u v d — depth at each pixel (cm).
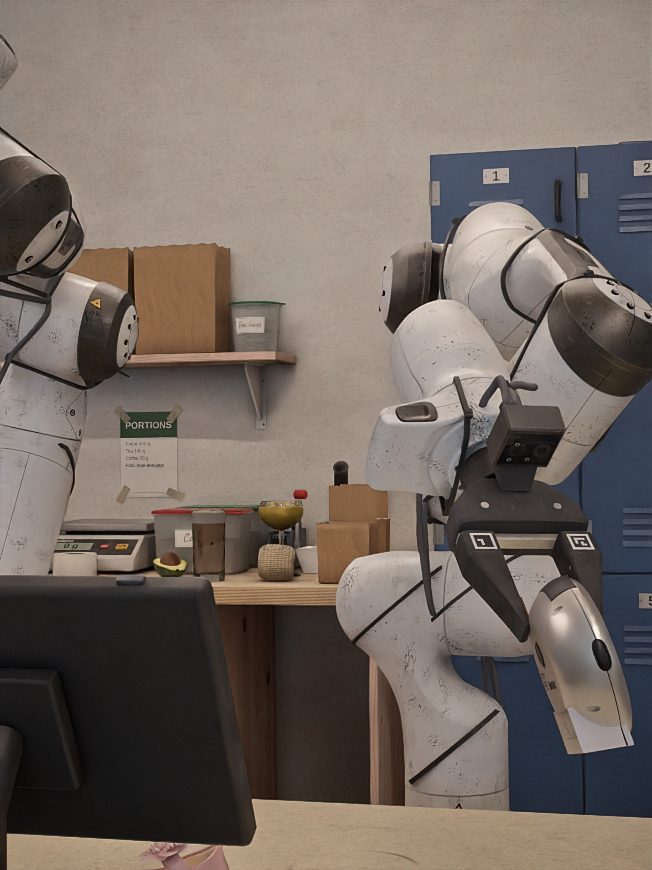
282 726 354.1
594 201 293.2
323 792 351.7
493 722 151.9
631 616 291.5
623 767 291.9
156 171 361.6
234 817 86.1
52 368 155.5
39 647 82.9
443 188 300.3
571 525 102.3
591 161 293.3
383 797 298.2
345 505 304.2
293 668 353.4
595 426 115.6
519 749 296.7
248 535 339.0
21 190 114.1
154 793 86.5
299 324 353.0
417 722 152.3
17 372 159.4
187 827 87.2
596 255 293.1
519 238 134.2
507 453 101.0
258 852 116.8
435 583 151.5
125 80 363.5
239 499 356.6
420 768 152.1
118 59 363.9
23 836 122.5
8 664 84.0
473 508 101.0
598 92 336.4
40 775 85.7
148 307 347.0
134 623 80.7
